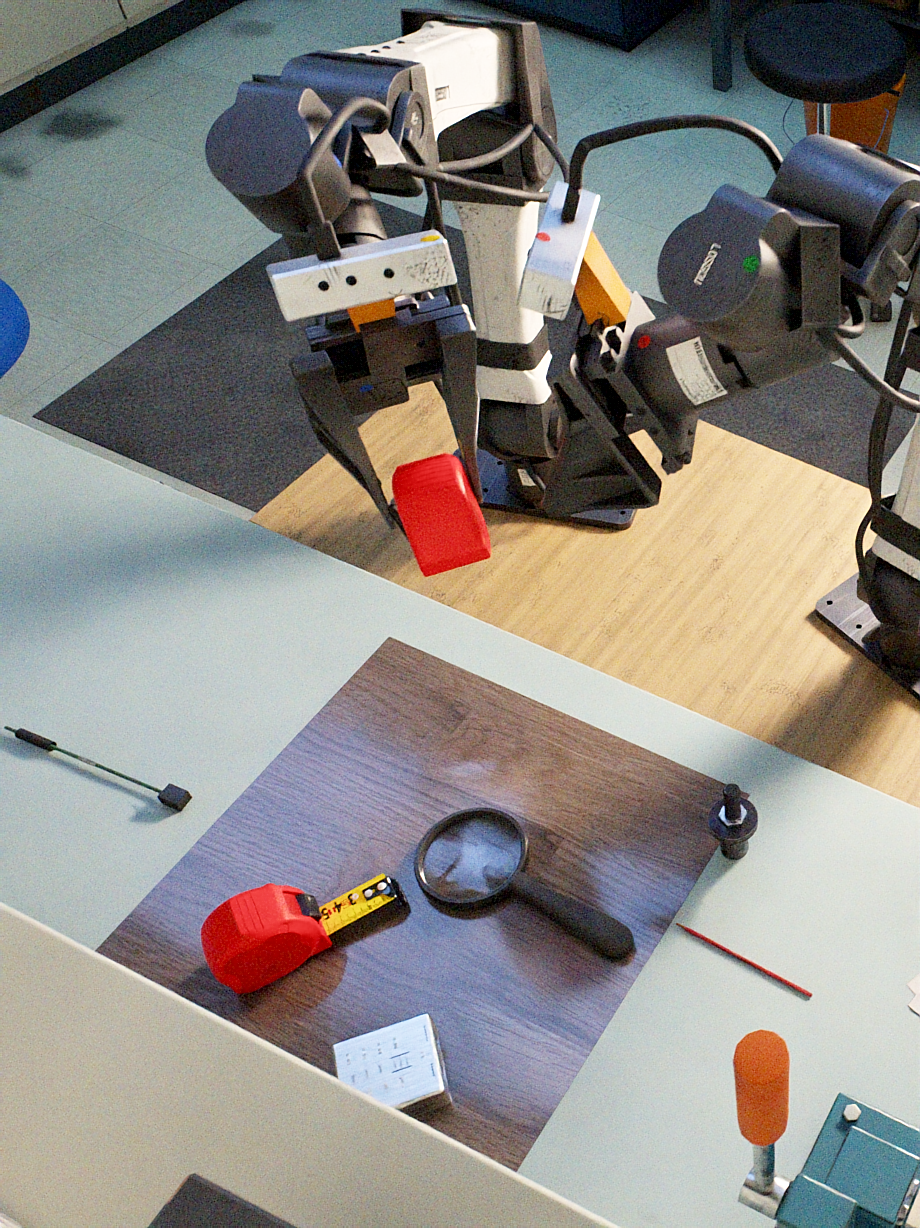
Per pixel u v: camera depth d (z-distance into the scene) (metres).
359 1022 0.892
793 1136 0.870
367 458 0.756
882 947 0.963
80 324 2.637
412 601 1.132
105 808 0.980
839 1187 0.758
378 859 0.972
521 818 1.004
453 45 0.885
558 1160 0.847
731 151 3.262
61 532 1.147
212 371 2.577
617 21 3.452
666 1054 0.898
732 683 1.158
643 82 3.439
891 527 1.042
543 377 1.145
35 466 1.194
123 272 2.754
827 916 0.975
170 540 1.152
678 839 1.005
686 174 3.179
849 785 1.051
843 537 1.285
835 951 0.958
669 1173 0.848
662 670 1.161
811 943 0.960
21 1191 0.344
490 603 1.192
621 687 1.093
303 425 2.502
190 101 3.192
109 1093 0.362
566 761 1.041
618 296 0.688
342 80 0.763
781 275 0.633
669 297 0.624
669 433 0.716
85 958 0.386
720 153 3.252
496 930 0.944
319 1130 0.360
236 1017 0.887
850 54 2.508
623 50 3.532
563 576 1.221
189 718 1.036
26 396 2.493
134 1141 0.354
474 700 1.070
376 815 0.995
